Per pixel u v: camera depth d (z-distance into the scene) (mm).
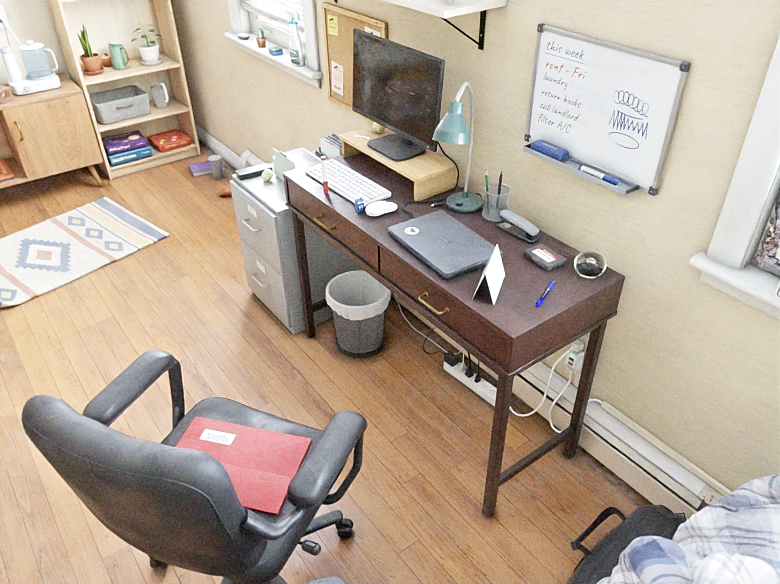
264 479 1621
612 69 1708
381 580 1935
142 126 4392
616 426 2168
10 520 2116
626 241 1890
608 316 1886
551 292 1775
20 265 3333
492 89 2107
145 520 1242
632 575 1271
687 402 1922
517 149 2114
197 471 1137
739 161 1513
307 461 1426
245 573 1455
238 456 1683
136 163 4199
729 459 1873
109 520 1345
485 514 2106
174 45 4024
